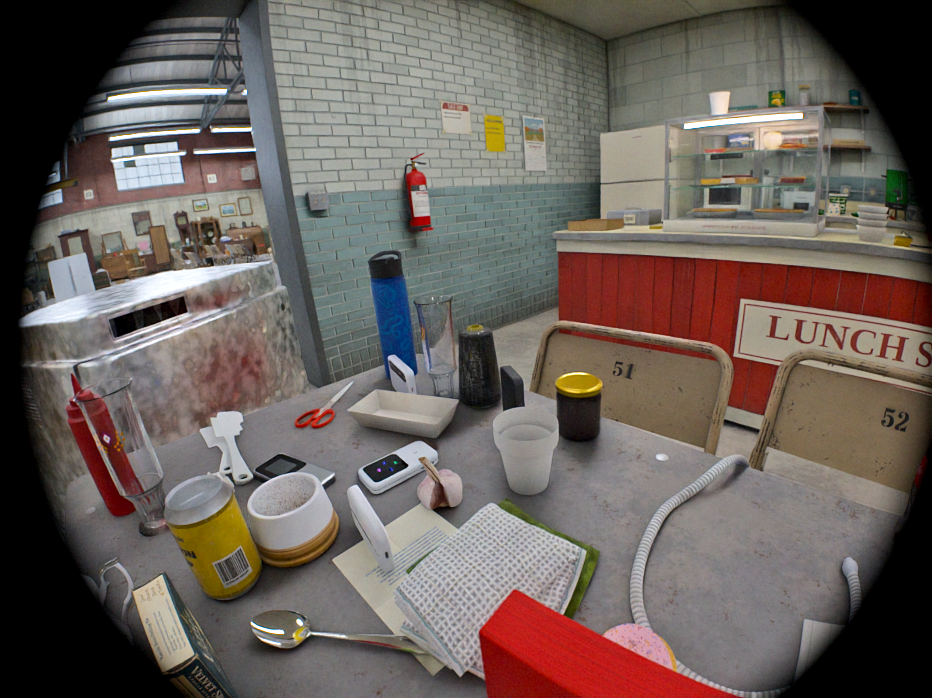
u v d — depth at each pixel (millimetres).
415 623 316
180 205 13743
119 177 12309
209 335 981
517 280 3712
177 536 333
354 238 2548
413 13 2480
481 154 3132
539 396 750
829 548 361
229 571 357
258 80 2069
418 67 2605
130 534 454
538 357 1026
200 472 587
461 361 703
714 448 744
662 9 3182
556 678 184
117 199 12318
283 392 1291
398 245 2778
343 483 549
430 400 706
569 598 337
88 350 721
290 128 2141
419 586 337
